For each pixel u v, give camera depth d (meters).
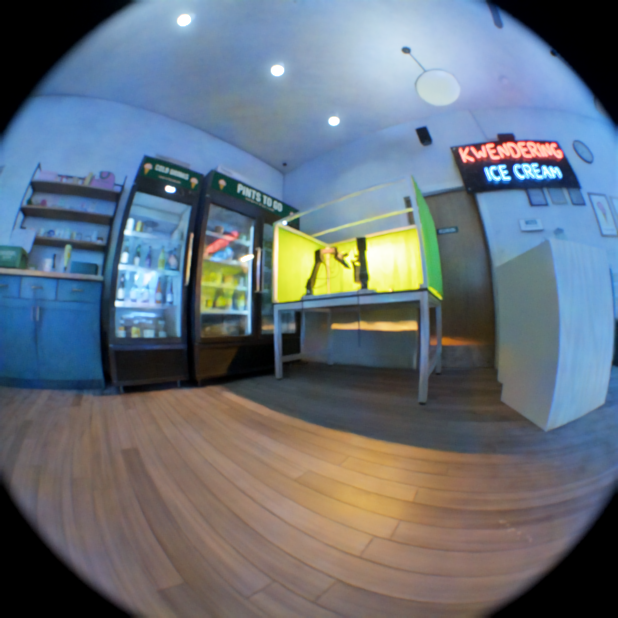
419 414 1.075
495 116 1.365
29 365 0.574
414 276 2.165
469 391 1.280
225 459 0.695
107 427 0.672
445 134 1.900
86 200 1.234
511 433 0.604
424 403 1.201
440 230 2.141
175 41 0.640
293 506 0.468
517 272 0.855
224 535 0.316
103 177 1.242
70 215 1.048
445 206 2.087
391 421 1.041
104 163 1.297
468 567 0.125
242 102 1.920
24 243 0.586
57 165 0.776
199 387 1.646
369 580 0.185
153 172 1.300
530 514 0.163
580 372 0.429
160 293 1.545
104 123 1.088
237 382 1.901
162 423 0.898
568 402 0.441
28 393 0.492
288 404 1.385
